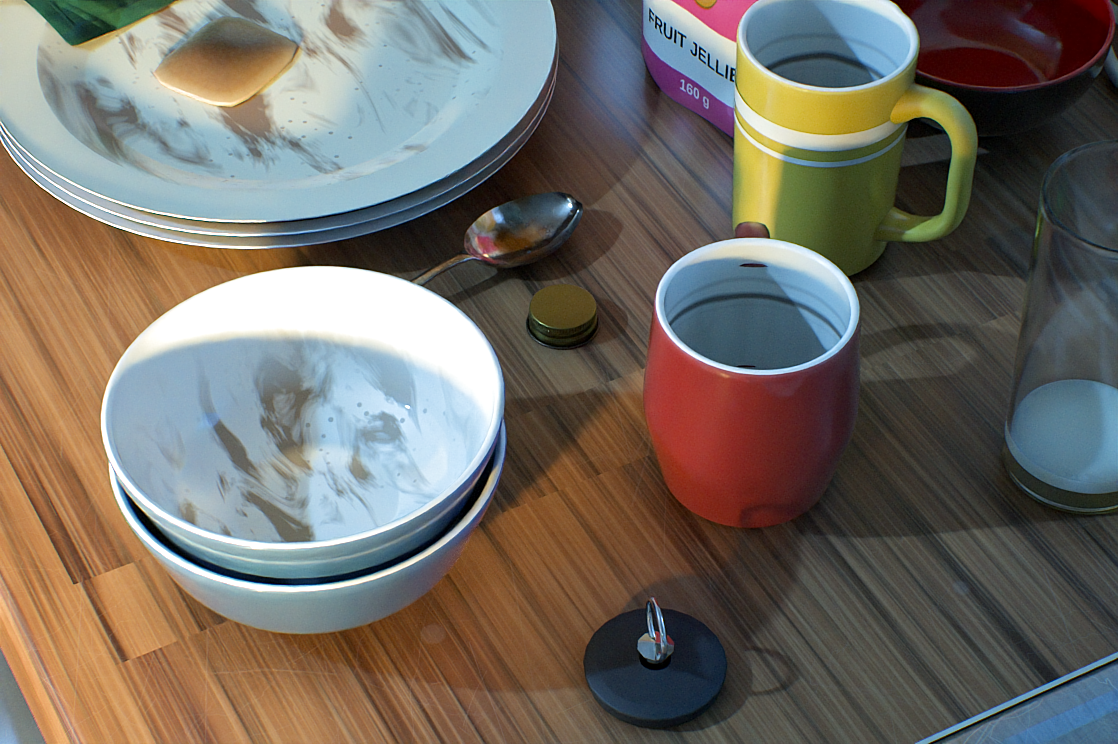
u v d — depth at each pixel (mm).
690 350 915
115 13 1174
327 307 963
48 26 1155
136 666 925
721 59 1118
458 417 944
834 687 917
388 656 928
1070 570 958
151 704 912
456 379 944
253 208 1058
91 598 949
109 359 1043
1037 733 898
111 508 982
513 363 1041
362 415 968
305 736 901
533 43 1141
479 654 928
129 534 972
